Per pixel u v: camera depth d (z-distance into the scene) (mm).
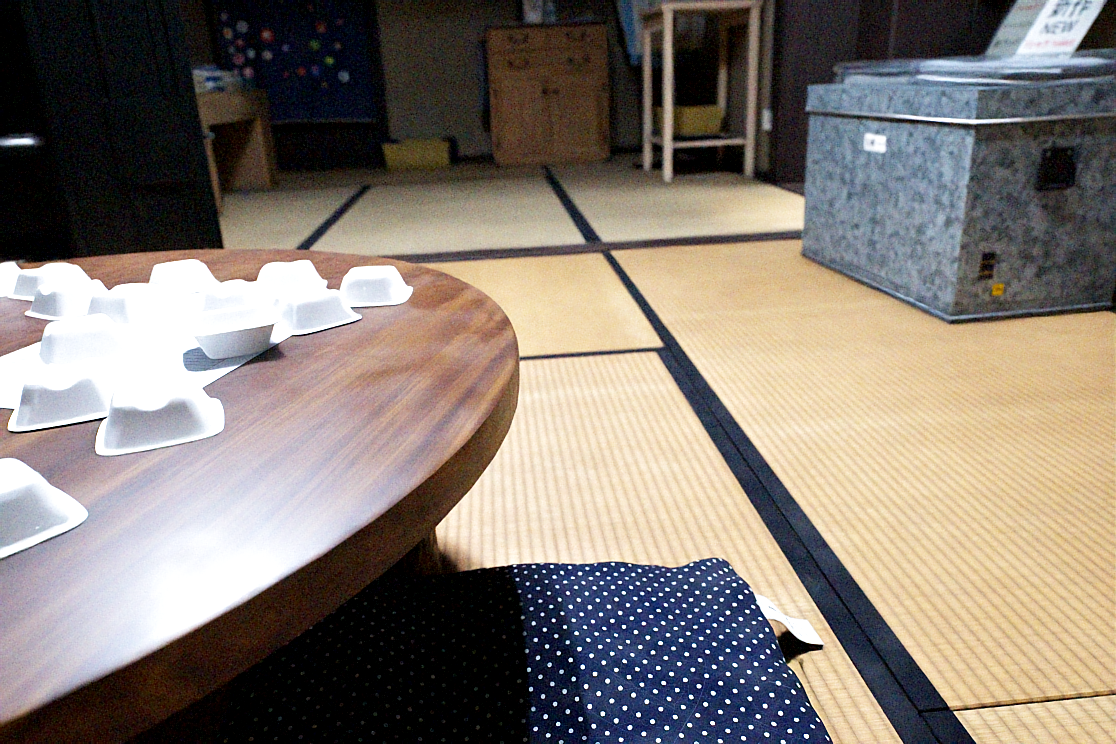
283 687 621
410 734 597
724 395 1348
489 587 729
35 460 458
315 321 672
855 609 807
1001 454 1106
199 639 312
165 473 435
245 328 598
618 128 5257
